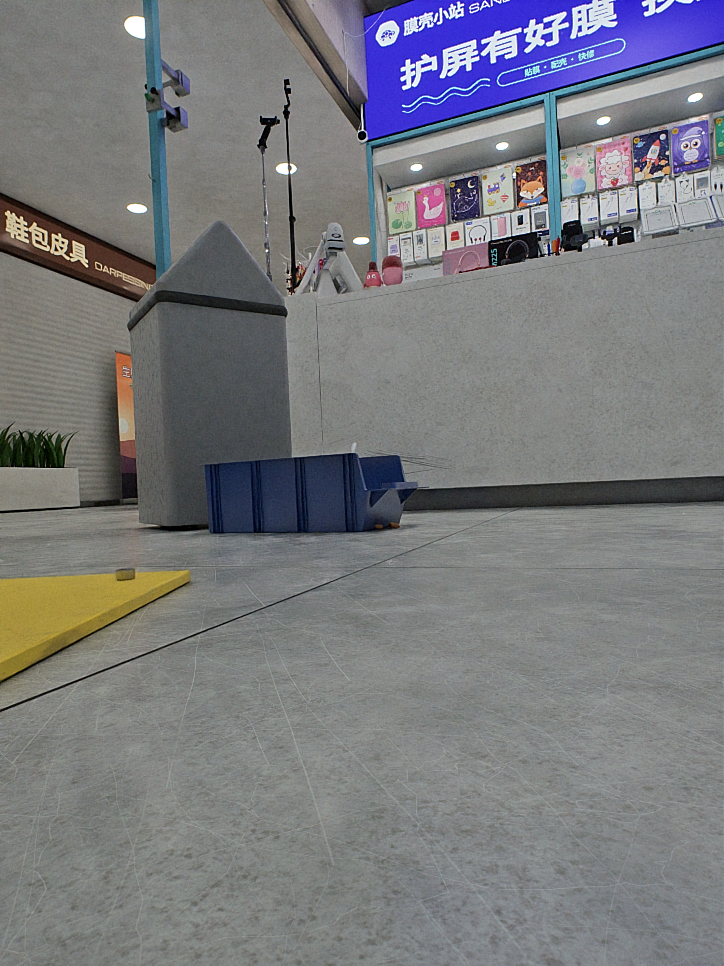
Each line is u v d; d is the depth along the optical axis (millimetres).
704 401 1820
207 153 6175
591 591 496
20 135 5738
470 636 370
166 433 1597
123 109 5421
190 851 161
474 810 175
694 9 3263
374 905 137
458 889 141
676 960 118
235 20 4464
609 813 170
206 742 231
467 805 178
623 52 3391
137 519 2598
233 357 1692
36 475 6548
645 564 629
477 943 125
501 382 2037
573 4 3483
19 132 5691
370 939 127
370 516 1285
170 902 142
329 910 136
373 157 3977
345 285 2598
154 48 2208
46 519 3239
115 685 307
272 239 8348
